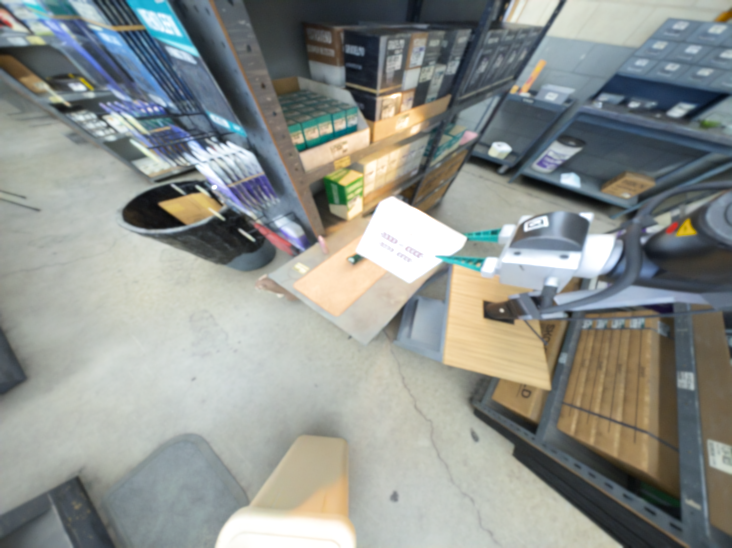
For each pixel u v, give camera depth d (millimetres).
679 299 280
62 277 1358
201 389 1037
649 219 133
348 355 1172
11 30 1070
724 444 412
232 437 936
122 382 1036
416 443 960
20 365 1053
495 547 791
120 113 462
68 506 756
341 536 488
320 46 428
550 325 1067
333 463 760
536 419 779
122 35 247
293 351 1168
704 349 540
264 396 1034
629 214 2145
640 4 1352
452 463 926
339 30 394
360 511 826
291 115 398
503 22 826
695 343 563
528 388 881
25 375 1028
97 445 896
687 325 602
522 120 2179
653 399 566
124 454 884
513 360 486
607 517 453
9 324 1167
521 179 2444
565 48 1657
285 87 482
